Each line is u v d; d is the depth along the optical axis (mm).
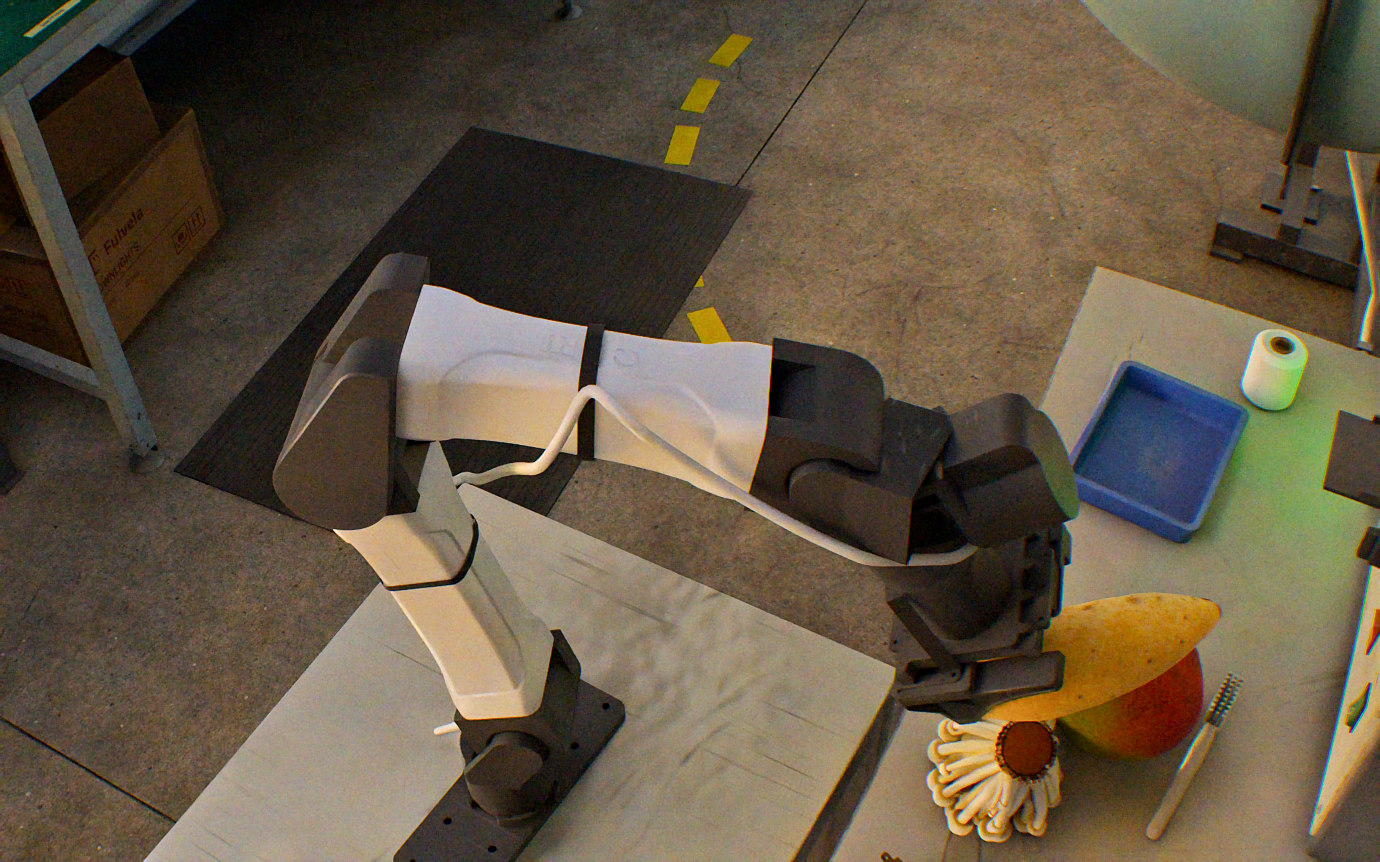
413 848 1023
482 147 2856
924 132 2673
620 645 1119
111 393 2304
